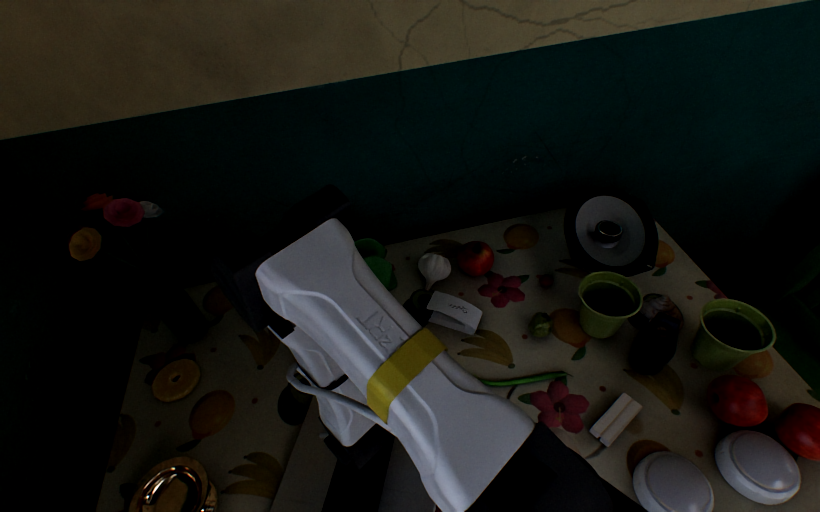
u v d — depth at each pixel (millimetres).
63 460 651
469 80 729
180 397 717
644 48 750
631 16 706
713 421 627
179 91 651
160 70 625
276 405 701
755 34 773
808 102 911
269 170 774
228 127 704
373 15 630
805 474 572
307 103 702
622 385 675
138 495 575
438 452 231
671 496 538
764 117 916
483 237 919
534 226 929
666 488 543
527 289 816
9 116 629
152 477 589
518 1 655
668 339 655
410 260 892
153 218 796
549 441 241
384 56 674
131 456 664
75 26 569
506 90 755
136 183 741
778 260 1339
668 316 661
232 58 633
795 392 645
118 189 742
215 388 731
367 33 645
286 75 665
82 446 694
